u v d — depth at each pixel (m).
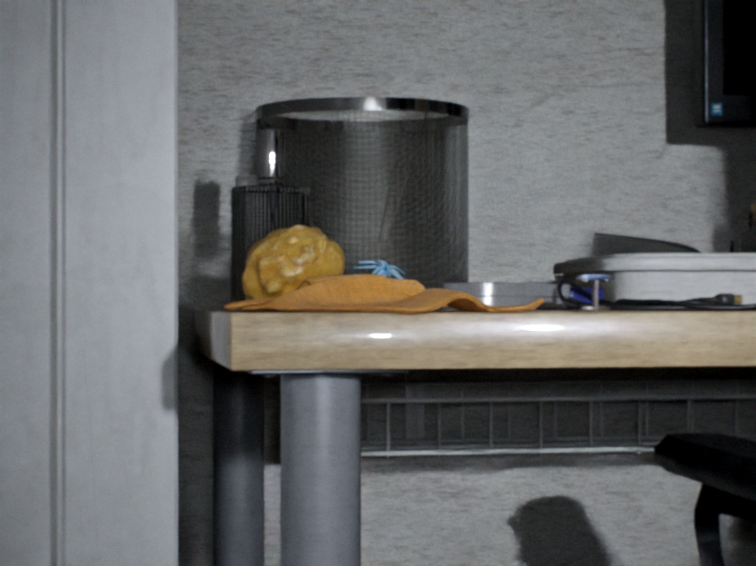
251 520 1.643
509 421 1.720
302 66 1.748
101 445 1.191
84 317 1.190
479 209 1.778
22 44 1.192
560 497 1.791
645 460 1.807
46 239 1.193
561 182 1.794
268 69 1.741
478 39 1.780
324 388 1.021
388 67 1.763
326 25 1.752
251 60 1.739
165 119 1.201
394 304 1.037
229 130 1.734
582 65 1.799
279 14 1.744
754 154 1.831
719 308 1.118
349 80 1.756
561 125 1.794
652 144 1.811
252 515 1.643
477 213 1.778
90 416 1.190
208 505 1.727
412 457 1.764
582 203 1.798
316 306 1.033
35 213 1.192
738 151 1.828
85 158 1.191
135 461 1.195
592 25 1.801
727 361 1.026
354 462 1.032
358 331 0.987
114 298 1.193
